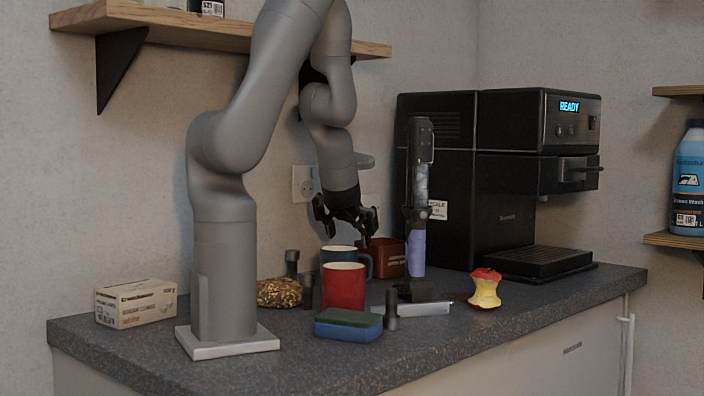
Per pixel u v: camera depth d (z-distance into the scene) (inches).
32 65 41.73
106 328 41.86
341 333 39.91
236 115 35.98
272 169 56.46
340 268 46.36
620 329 63.84
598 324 59.92
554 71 70.90
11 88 40.94
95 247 45.68
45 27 42.11
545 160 55.40
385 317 42.41
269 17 37.93
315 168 59.27
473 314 46.45
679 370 64.11
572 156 61.54
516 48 73.80
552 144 56.06
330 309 42.35
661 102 63.64
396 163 65.31
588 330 58.43
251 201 38.03
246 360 36.33
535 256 60.04
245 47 49.22
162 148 48.77
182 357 36.66
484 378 45.25
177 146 49.66
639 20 64.54
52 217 43.39
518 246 65.90
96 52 44.43
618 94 66.40
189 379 33.40
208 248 36.99
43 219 42.99
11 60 40.81
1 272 41.40
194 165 37.88
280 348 38.45
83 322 43.10
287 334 41.16
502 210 63.12
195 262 37.78
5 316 41.78
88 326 42.23
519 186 56.16
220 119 35.83
